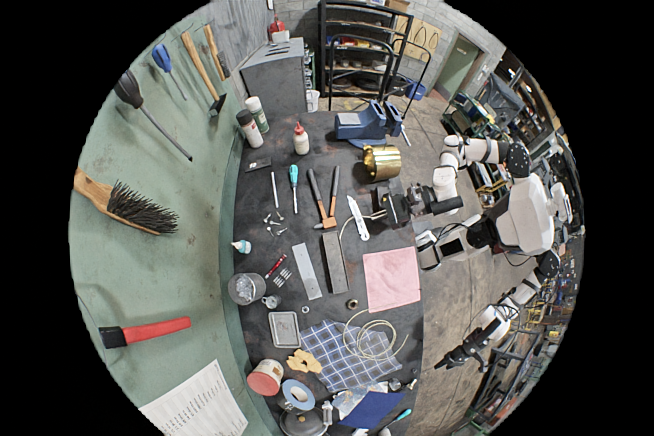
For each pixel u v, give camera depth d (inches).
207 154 13.90
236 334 16.65
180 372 5.06
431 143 69.42
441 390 39.31
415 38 31.72
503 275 53.03
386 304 19.70
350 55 56.63
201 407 4.24
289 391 13.55
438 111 79.61
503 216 13.09
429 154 67.25
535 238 7.36
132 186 4.53
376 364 17.55
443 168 14.16
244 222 21.95
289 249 21.22
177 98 6.28
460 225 23.57
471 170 67.19
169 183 8.58
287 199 22.78
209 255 14.37
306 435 8.74
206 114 11.87
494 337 8.28
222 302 16.05
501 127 36.16
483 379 35.50
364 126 21.55
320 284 20.30
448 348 46.14
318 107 72.92
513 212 10.80
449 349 45.95
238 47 13.40
